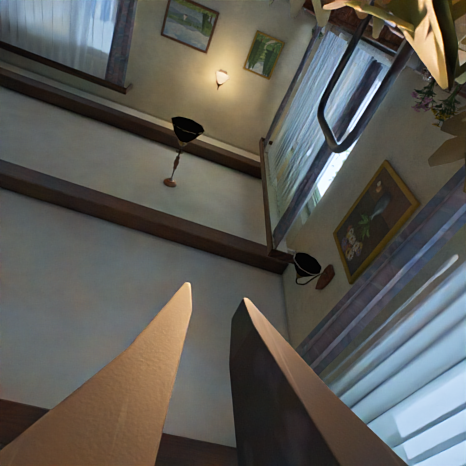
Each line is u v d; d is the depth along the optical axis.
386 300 1.245
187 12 3.628
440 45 0.054
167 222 2.615
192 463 1.443
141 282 2.269
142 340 0.065
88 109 3.656
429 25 0.055
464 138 0.074
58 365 1.681
